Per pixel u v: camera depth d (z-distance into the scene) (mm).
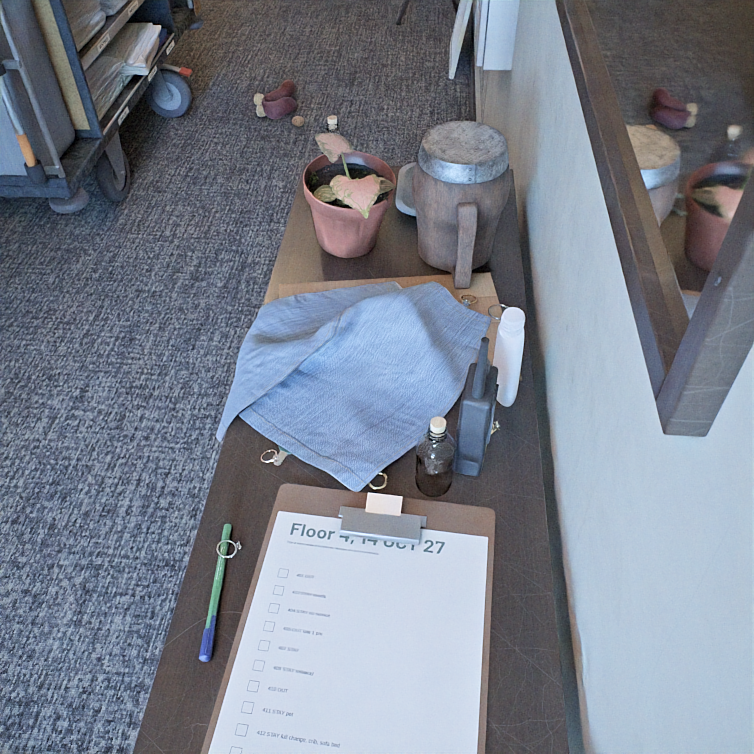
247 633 649
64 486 1725
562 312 821
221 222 2485
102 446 1808
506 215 1107
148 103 2972
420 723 593
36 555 1597
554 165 926
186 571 697
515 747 582
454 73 3218
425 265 1024
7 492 1716
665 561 445
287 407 835
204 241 2410
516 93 1412
